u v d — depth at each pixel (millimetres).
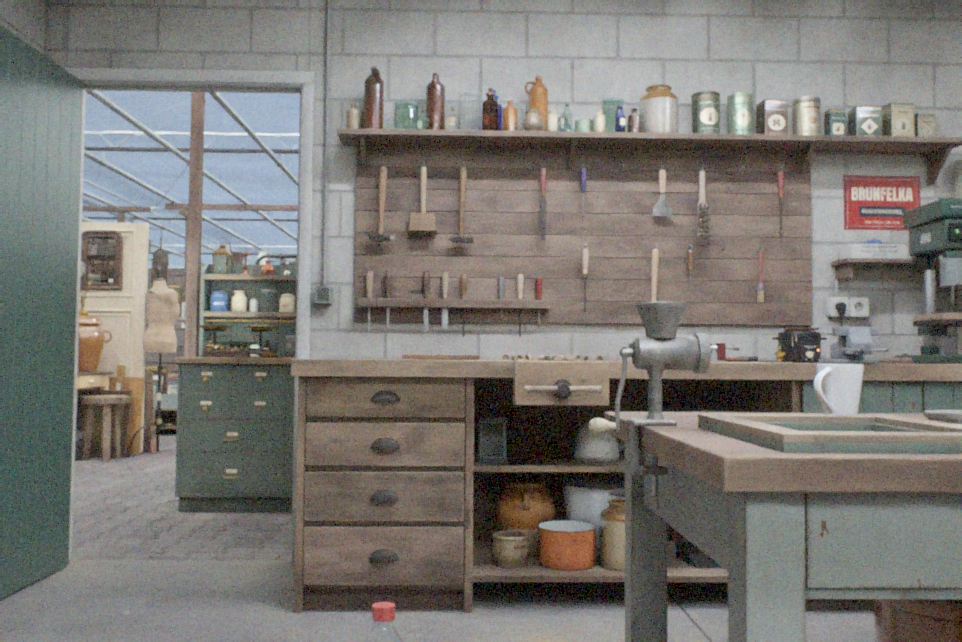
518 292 3637
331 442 2993
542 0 3759
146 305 7832
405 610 3011
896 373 3009
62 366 3522
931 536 992
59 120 3479
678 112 3748
